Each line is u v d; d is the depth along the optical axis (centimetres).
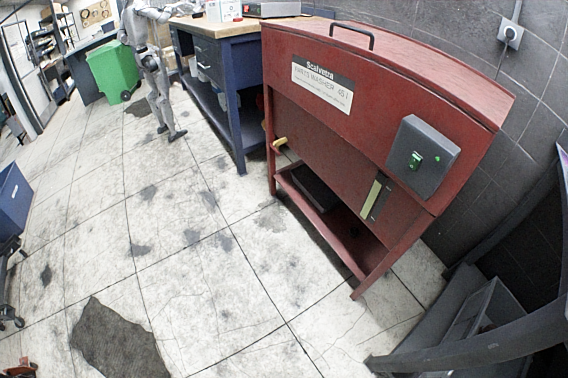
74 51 182.0
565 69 20.5
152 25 237.5
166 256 108.5
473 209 77.4
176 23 133.1
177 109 211.9
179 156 161.1
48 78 240.3
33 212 122.9
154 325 84.6
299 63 59.7
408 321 85.4
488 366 48.1
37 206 127.5
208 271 104.4
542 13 18.4
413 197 45.2
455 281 76.8
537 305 47.6
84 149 177.2
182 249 111.9
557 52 20.7
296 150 90.5
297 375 74.1
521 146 48.3
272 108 92.7
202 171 149.8
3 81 120.6
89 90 247.0
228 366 76.0
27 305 73.0
